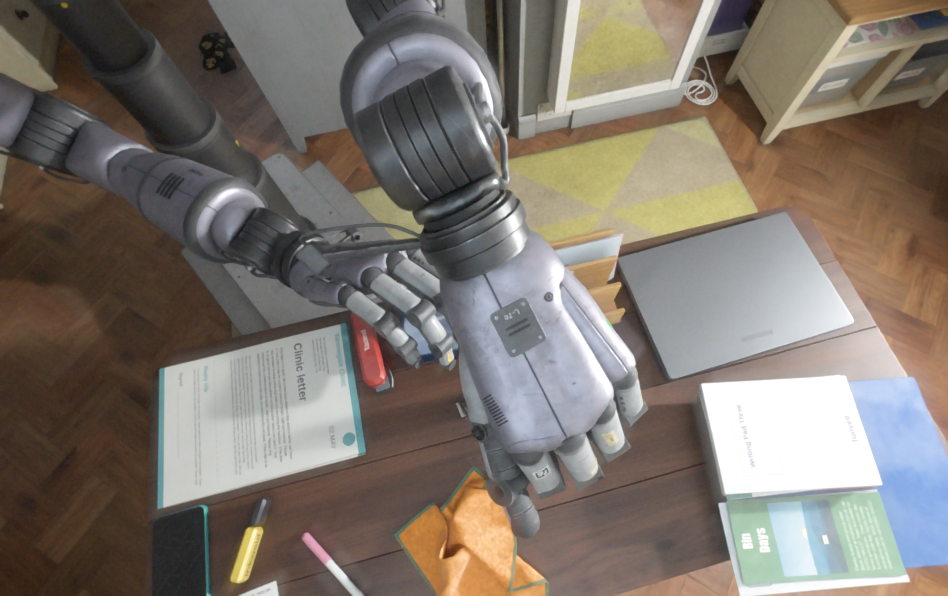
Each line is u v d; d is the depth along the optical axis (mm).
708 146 1933
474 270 360
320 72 1651
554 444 385
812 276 776
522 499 432
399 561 641
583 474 434
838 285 790
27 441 1519
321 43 1558
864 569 606
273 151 1961
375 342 713
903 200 1827
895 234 1770
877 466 657
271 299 1387
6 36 1904
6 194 1895
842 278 795
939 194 1836
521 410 382
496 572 616
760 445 644
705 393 673
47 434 1526
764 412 661
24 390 1583
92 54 786
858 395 695
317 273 402
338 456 689
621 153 1925
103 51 784
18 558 1389
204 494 672
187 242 710
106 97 2090
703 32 1722
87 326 1670
